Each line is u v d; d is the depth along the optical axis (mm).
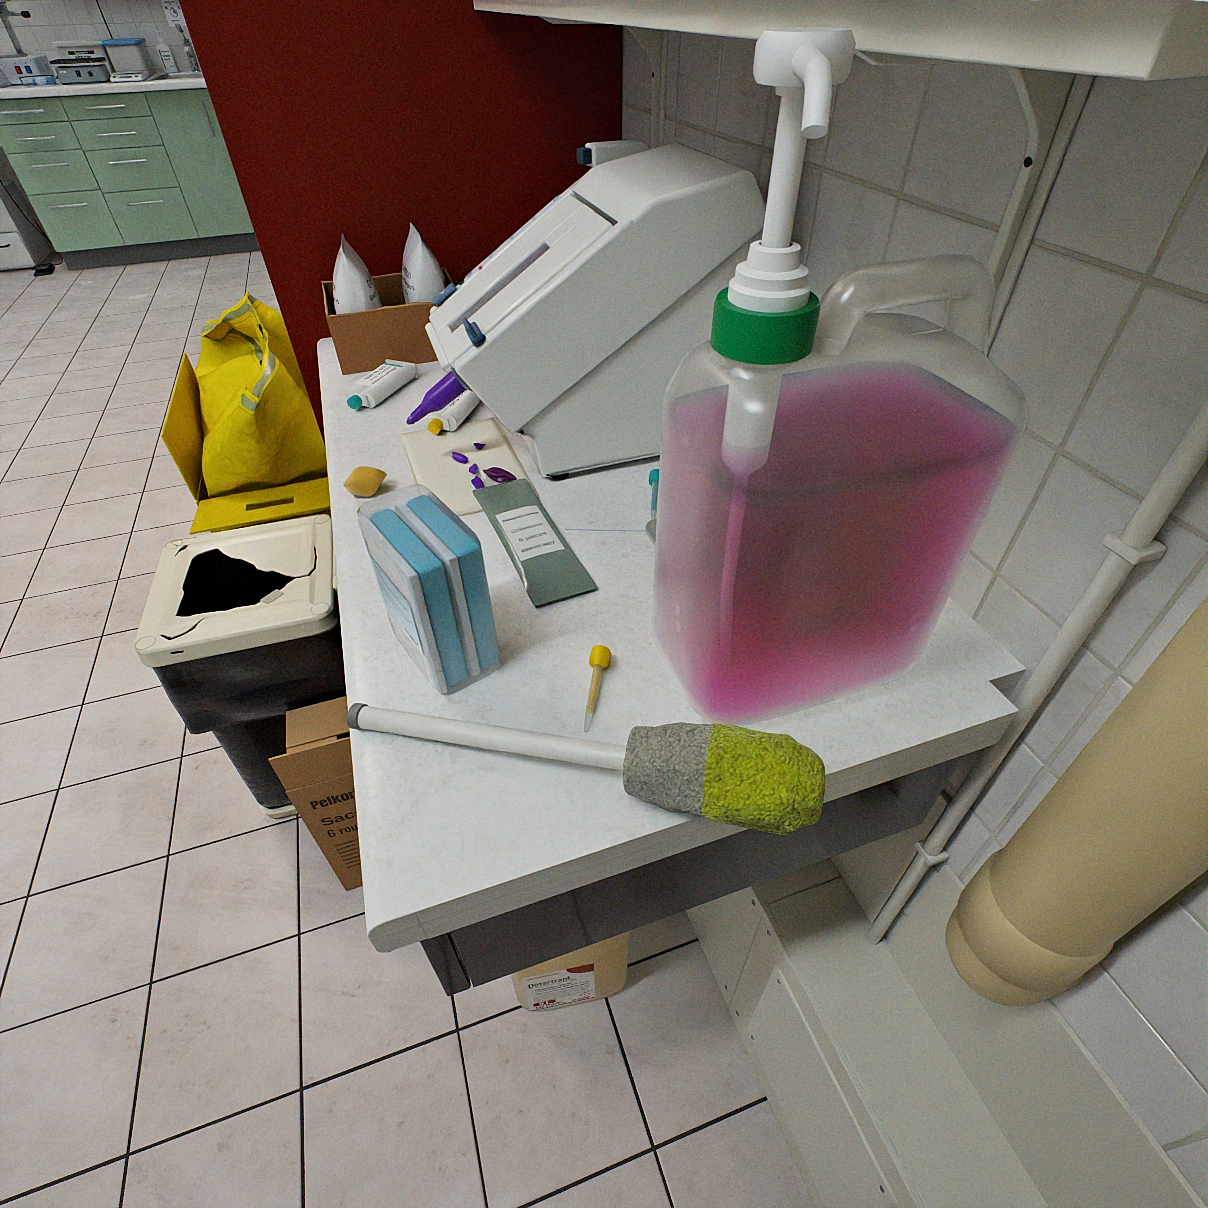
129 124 3800
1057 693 495
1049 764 518
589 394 663
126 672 1698
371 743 475
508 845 417
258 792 1315
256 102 833
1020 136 424
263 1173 974
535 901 430
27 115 3647
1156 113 353
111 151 3847
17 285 3985
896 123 513
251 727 1211
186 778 1466
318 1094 1043
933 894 686
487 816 432
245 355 1493
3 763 1503
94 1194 961
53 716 1599
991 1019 644
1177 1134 485
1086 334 414
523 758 464
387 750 471
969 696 497
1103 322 403
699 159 621
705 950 1168
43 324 3508
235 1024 1115
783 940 807
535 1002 1065
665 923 1222
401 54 848
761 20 329
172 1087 1053
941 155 482
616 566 614
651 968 1167
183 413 1412
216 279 4000
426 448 774
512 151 953
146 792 1442
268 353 1250
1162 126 352
